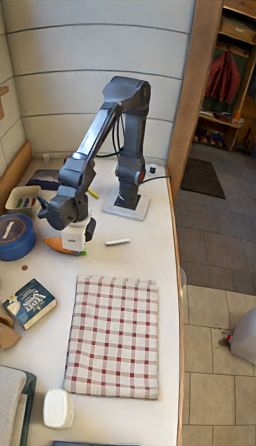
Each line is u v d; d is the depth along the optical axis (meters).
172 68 0.515
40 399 0.546
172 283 0.667
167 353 0.588
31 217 0.776
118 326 0.610
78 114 0.743
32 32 0.414
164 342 0.599
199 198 2.150
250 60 1.473
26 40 0.442
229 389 1.425
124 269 0.685
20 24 0.379
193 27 0.343
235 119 2.204
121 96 0.381
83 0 0.305
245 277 1.768
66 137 0.845
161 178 0.874
